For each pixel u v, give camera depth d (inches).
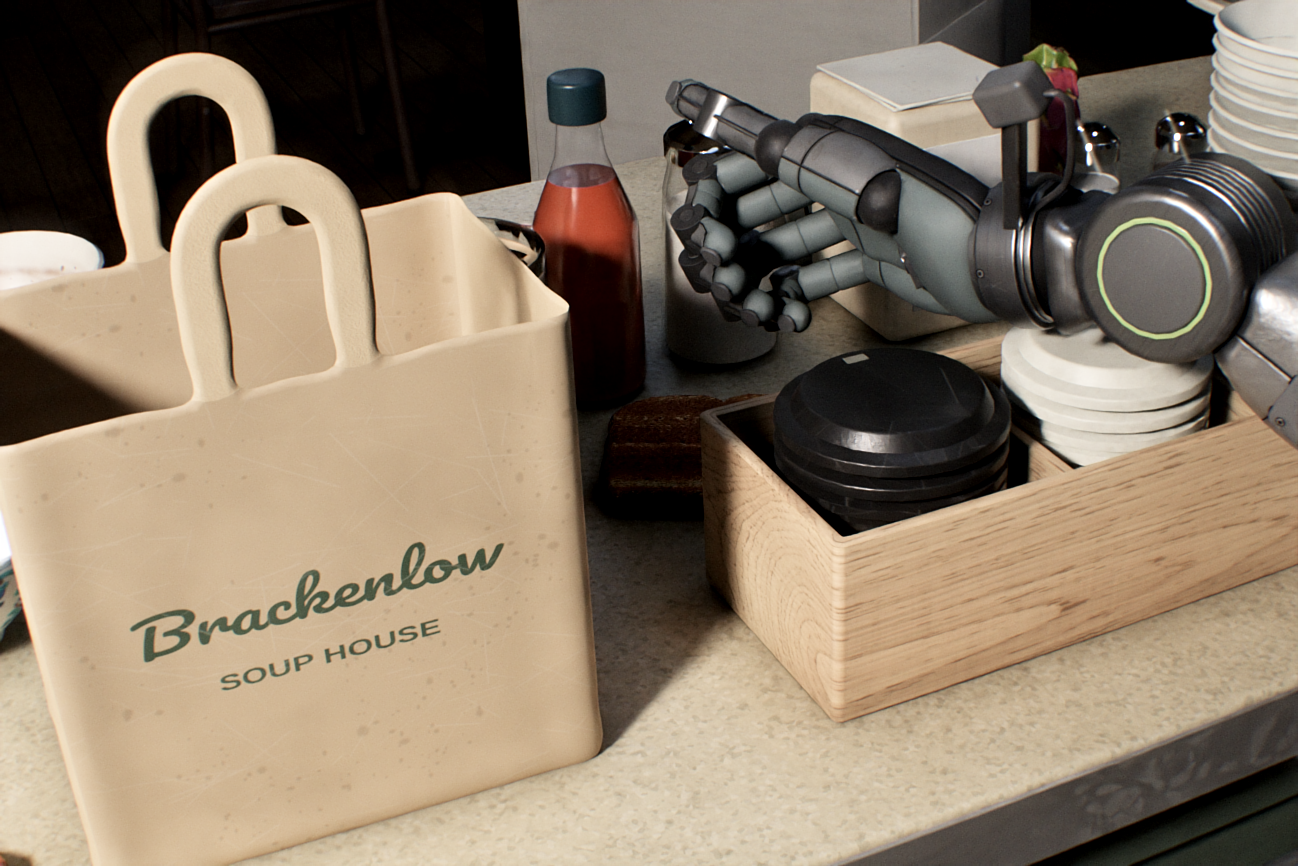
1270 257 28.30
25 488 23.46
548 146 92.61
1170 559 31.32
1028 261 29.81
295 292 29.61
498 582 27.13
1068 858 30.62
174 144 156.20
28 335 28.03
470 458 26.06
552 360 25.89
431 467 25.87
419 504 26.04
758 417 32.36
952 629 29.83
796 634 30.30
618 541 34.89
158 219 28.15
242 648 25.84
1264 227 28.24
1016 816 28.23
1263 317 27.62
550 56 90.16
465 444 25.94
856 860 27.15
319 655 26.40
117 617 24.84
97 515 24.10
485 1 154.26
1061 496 29.60
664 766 29.03
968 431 29.44
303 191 23.42
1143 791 29.30
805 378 30.86
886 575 28.75
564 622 27.86
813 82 41.67
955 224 30.59
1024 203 29.56
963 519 28.92
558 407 26.25
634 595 33.29
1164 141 43.81
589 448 38.04
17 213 153.43
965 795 28.00
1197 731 29.24
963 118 39.52
